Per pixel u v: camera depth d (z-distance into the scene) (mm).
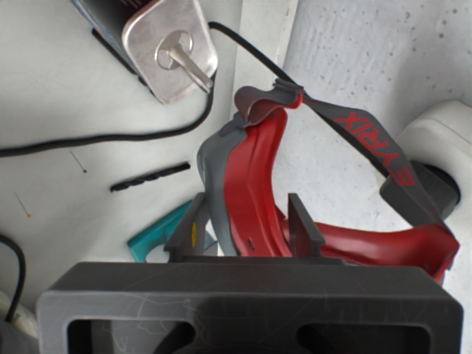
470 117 265
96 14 208
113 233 543
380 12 292
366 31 310
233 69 458
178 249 115
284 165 512
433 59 277
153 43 207
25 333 411
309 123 427
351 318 89
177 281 96
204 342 91
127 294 90
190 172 567
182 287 92
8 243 397
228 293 89
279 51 381
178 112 445
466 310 381
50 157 362
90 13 226
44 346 93
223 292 90
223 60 433
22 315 477
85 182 422
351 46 329
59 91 317
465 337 402
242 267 104
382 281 96
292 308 89
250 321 90
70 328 94
